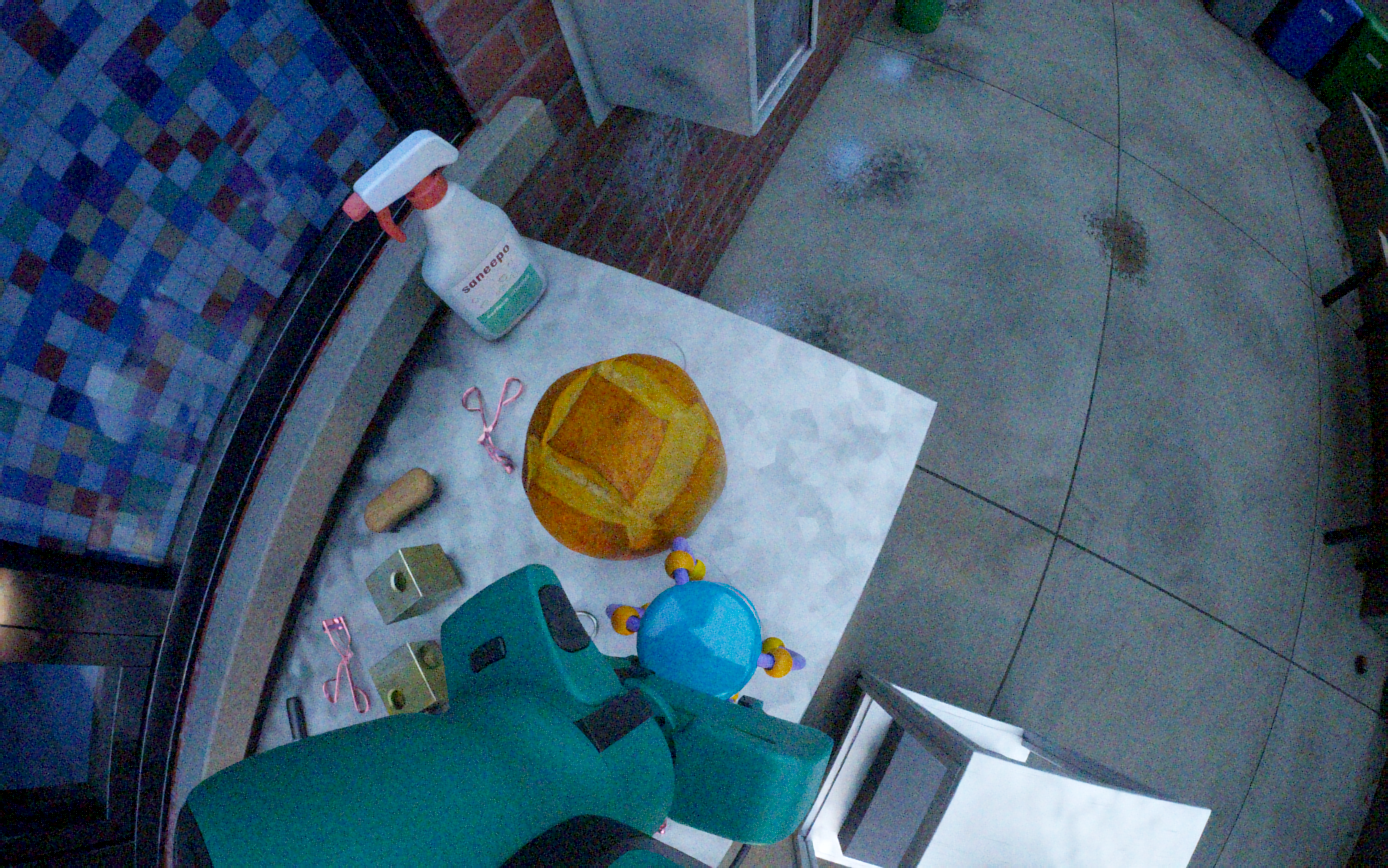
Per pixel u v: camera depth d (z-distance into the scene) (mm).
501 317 541
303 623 513
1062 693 1148
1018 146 1581
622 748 172
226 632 407
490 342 576
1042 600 1218
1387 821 597
